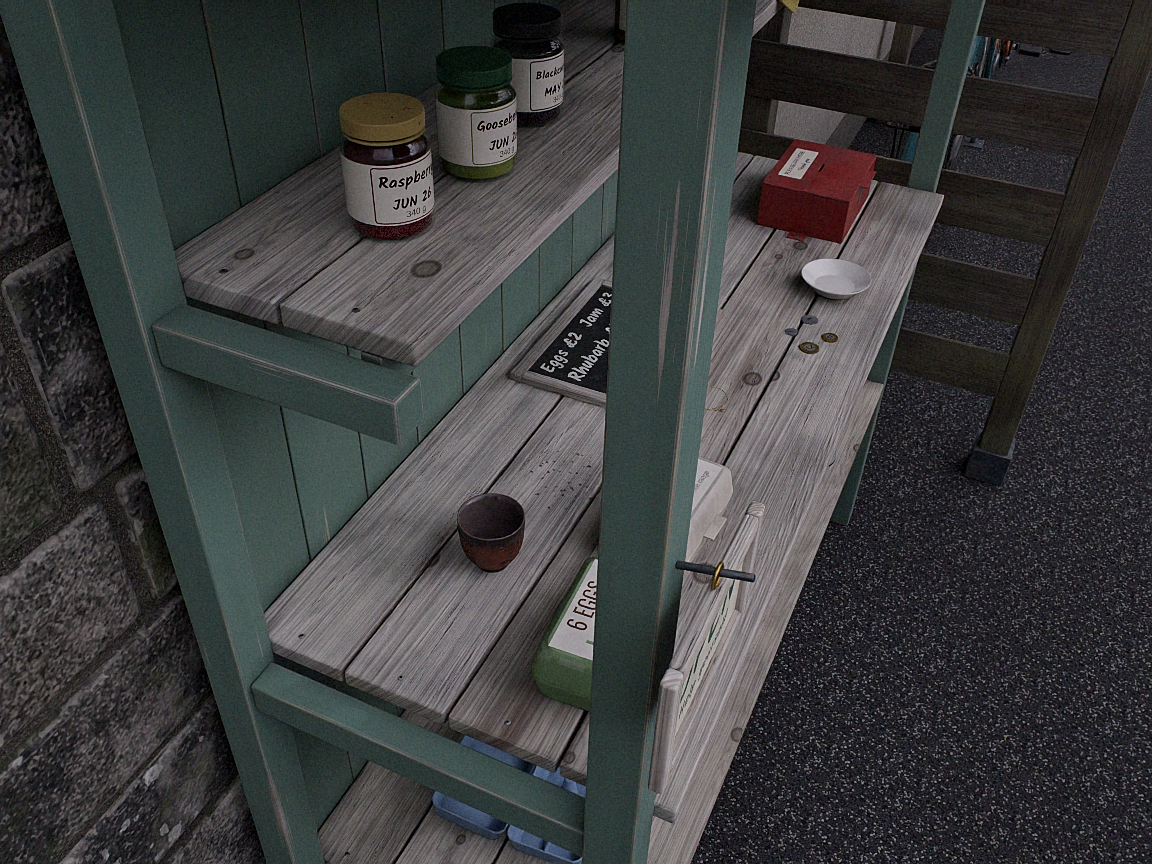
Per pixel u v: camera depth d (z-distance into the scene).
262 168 0.927
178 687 1.121
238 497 1.035
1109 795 1.953
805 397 1.450
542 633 1.117
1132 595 2.342
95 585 0.963
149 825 1.152
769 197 1.793
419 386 0.761
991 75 4.026
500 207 0.922
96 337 0.879
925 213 1.880
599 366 1.482
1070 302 3.293
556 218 0.928
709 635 0.764
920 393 2.907
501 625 1.125
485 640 1.108
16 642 0.895
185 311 0.819
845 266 1.690
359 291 0.810
